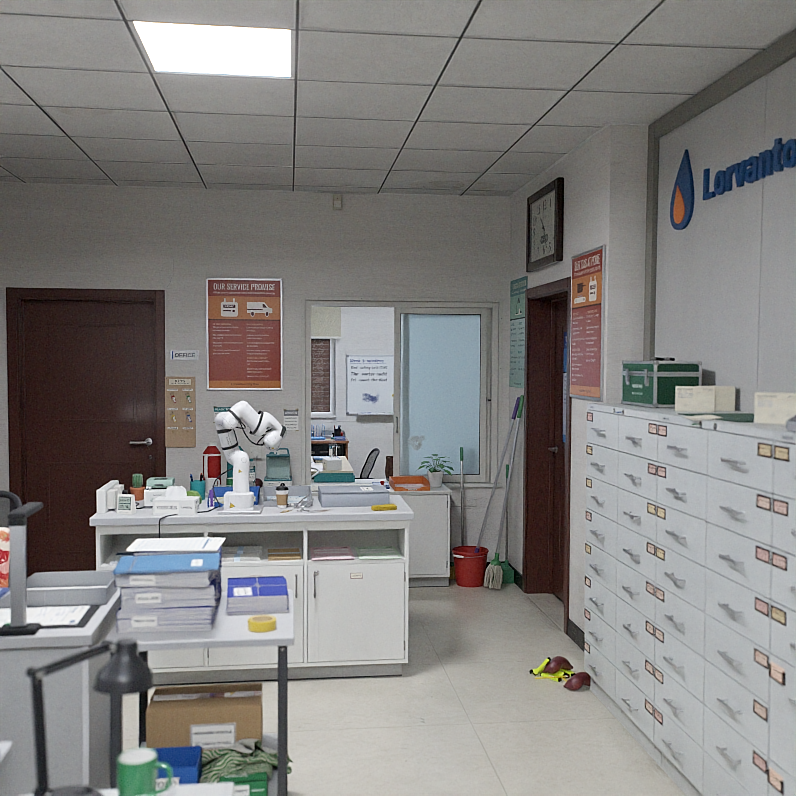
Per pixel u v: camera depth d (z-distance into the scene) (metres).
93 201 6.425
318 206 6.607
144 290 6.479
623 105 4.363
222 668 4.538
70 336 6.546
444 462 6.854
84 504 6.615
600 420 4.257
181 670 4.515
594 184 4.937
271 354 6.610
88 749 2.810
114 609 3.153
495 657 4.988
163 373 6.523
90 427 6.593
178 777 2.923
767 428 2.819
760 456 2.824
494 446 6.874
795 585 2.637
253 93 4.185
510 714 4.193
